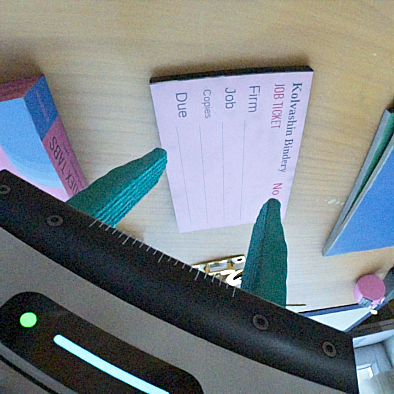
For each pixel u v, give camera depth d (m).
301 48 0.161
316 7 0.143
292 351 0.056
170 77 0.164
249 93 0.171
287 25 0.150
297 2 0.141
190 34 0.150
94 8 0.133
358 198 0.253
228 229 0.283
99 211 0.093
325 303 0.480
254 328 0.058
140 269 0.062
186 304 0.058
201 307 0.059
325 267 0.372
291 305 0.456
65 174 0.180
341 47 0.161
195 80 0.162
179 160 0.203
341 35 0.156
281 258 0.102
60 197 0.182
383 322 0.829
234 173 0.218
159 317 0.053
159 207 0.250
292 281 0.389
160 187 0.233
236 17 0.146
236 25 0.149
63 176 0.177
